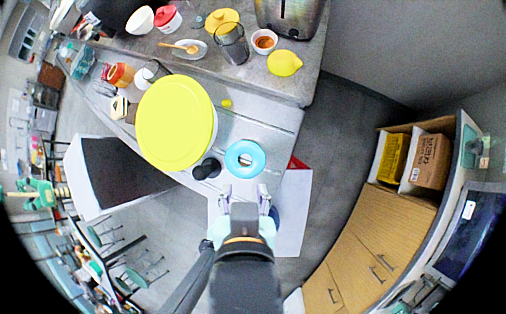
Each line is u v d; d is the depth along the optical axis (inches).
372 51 27.86
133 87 18.78
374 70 33.60
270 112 15.88
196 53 15.92
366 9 19.08
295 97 13.88
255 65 14.89
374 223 23.54
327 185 42.31
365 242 22.00
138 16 16.98
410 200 17.16
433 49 15.38
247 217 3.70
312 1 9.47
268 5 11.48
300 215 17.97
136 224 44.45
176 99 13.41
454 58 11.98
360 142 43.78
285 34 14.46
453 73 14.53
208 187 14.79
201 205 44.98
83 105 63.38
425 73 21.98
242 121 16.00
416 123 23.98
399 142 30.86
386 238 16.81
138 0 16.53
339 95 47.94
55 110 67.85
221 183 14.84
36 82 43.11
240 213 3.86
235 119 16.12
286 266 36.11
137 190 28.83
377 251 16.43
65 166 17.98
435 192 17.96
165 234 42.90
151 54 17.00
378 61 29.63
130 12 16.70
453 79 15.54
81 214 14.33
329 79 49.46
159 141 12.75
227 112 16.26
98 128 57.23
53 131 69.10
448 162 14.28
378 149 37.99
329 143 45.18
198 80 17.56
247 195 14.32
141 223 44.50
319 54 14.46
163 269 37.81
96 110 19.29
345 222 38.05
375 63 30.92
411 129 27.68
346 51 32.75
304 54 14.61
